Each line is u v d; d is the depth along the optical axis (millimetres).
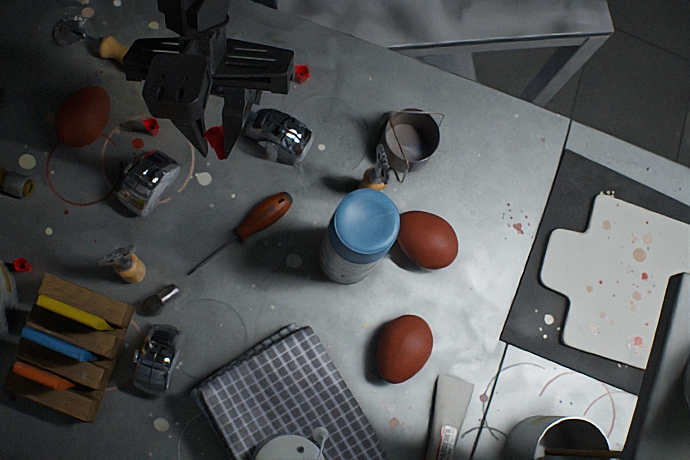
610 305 966
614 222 986
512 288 971
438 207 981
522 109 1016
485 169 996
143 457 892
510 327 958
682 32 2080
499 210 987
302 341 876
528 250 982
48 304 809
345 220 759
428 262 920
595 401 954
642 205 1004
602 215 986
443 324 955
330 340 938
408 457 921
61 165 945
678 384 496
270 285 943
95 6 987
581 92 2012
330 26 1097
